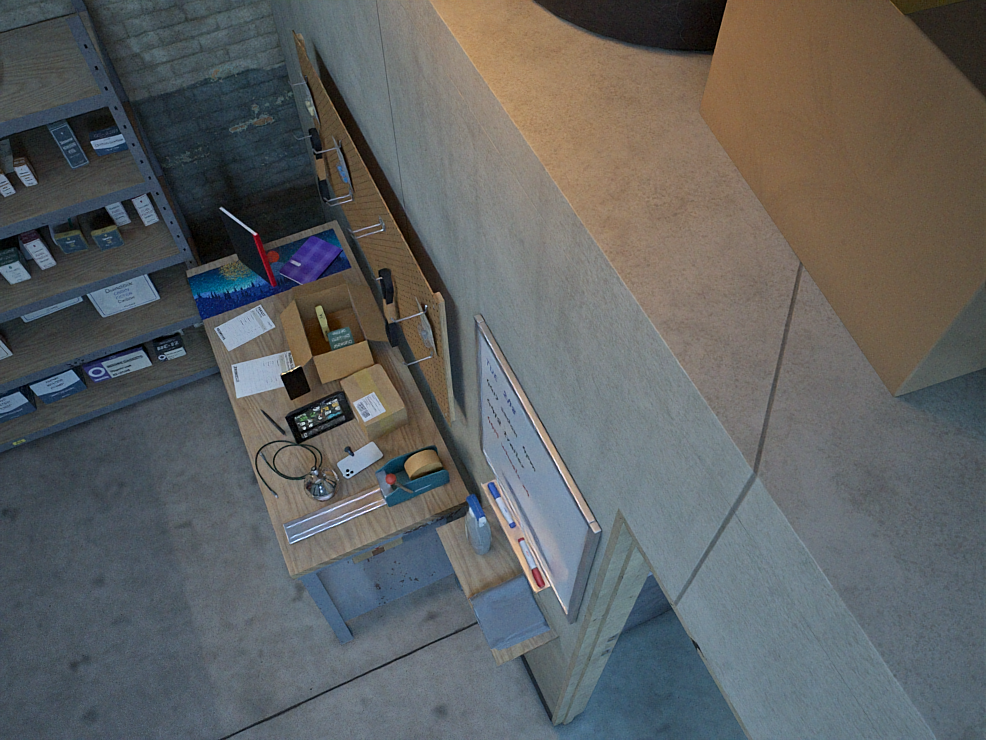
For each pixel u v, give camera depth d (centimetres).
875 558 84.9
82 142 299.9
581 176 112.9
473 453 255.3
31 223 282.9
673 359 98.2
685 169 113.5
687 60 125.4
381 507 264.8
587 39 128.0
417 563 325.4
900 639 80.7
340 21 202.6
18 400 362.8
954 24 76.1
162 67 308.6
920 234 82.9
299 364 281.7
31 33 272.7
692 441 101.8
